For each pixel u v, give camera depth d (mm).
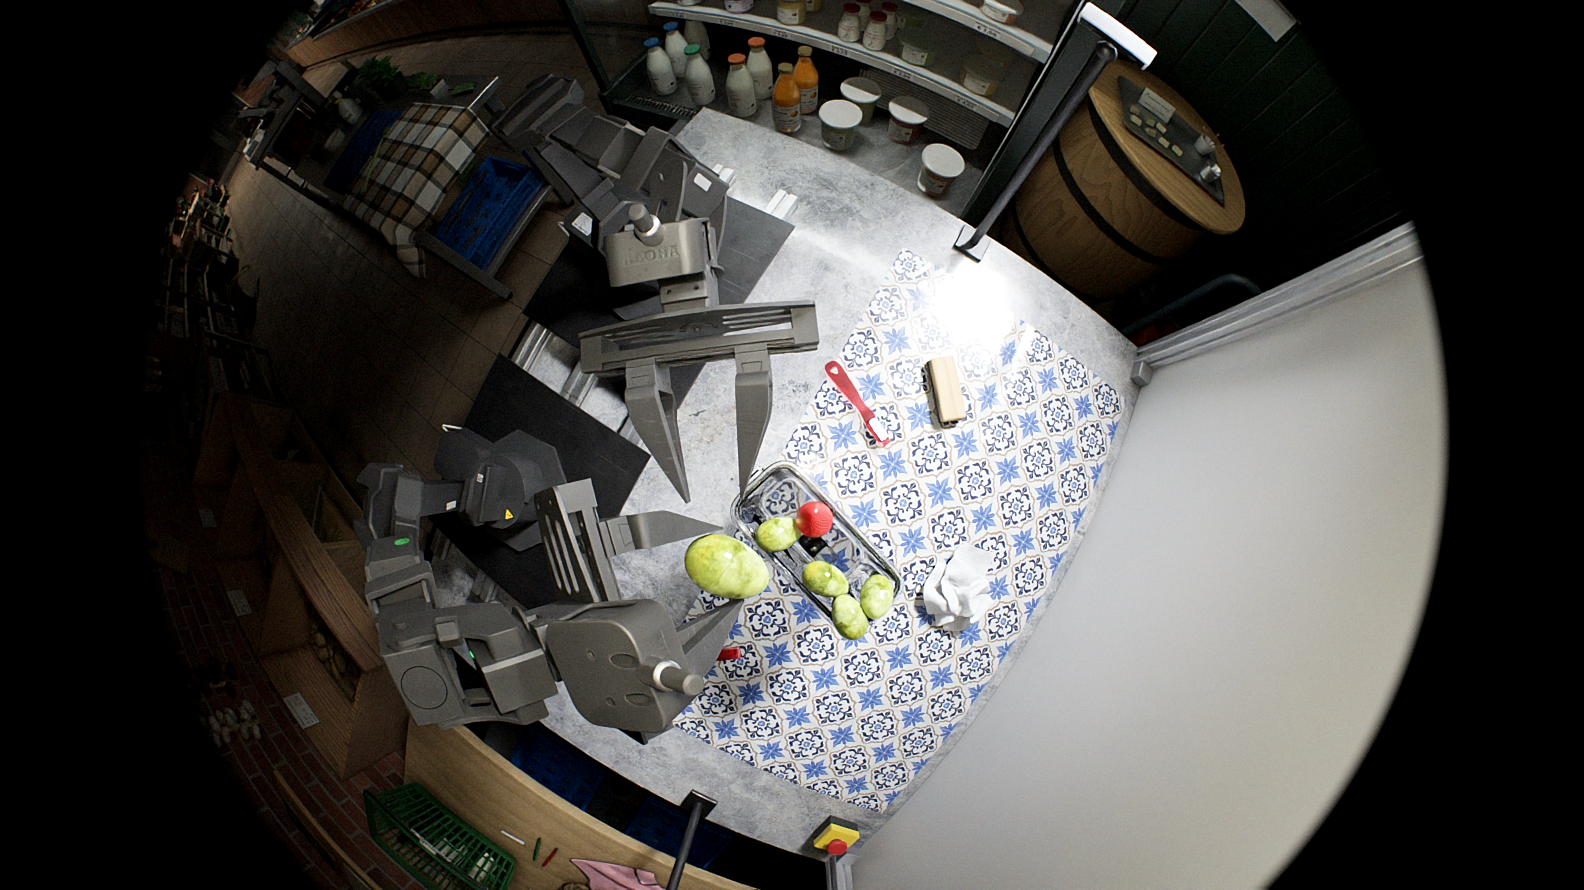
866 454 834
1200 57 564
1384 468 157
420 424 1598
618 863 741
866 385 843
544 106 367
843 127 1131
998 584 810
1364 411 205
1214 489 494
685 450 839
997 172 868
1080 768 445
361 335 1644
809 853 762
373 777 767
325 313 1667
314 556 956
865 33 918
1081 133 881
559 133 352
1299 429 335
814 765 785
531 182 1398
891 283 859
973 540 819
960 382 842
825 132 1189
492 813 749
